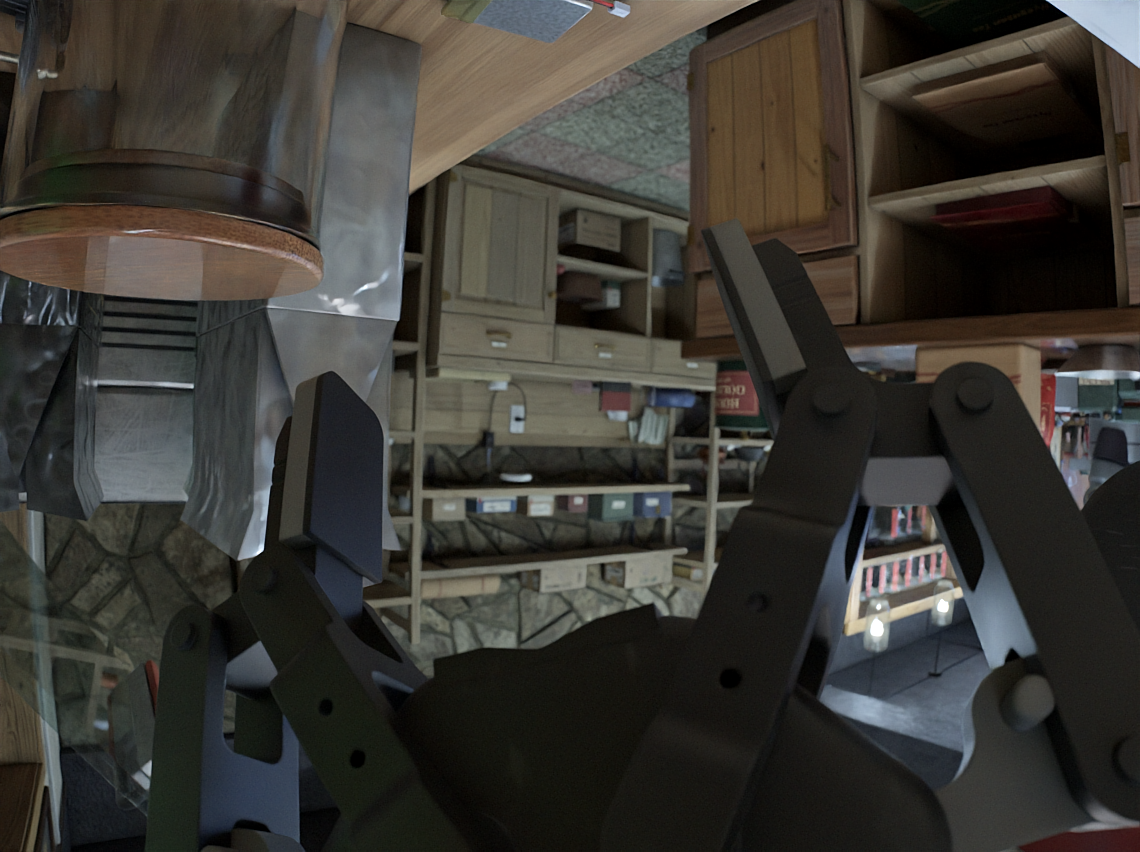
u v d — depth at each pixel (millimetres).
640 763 71
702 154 1664
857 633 5073
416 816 75
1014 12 1254
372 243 284
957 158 1581
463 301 2739
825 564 78
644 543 3751
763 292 109
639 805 68
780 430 94
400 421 3071
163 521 2538
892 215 1362
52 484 306
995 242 1352
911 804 66
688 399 3564
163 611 2520
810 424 93
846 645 4994
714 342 1627
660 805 67
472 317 2765
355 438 140
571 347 3032
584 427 3626
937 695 4339
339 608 119
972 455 83
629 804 69
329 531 121
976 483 81
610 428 3719
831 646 98
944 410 87
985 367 88
